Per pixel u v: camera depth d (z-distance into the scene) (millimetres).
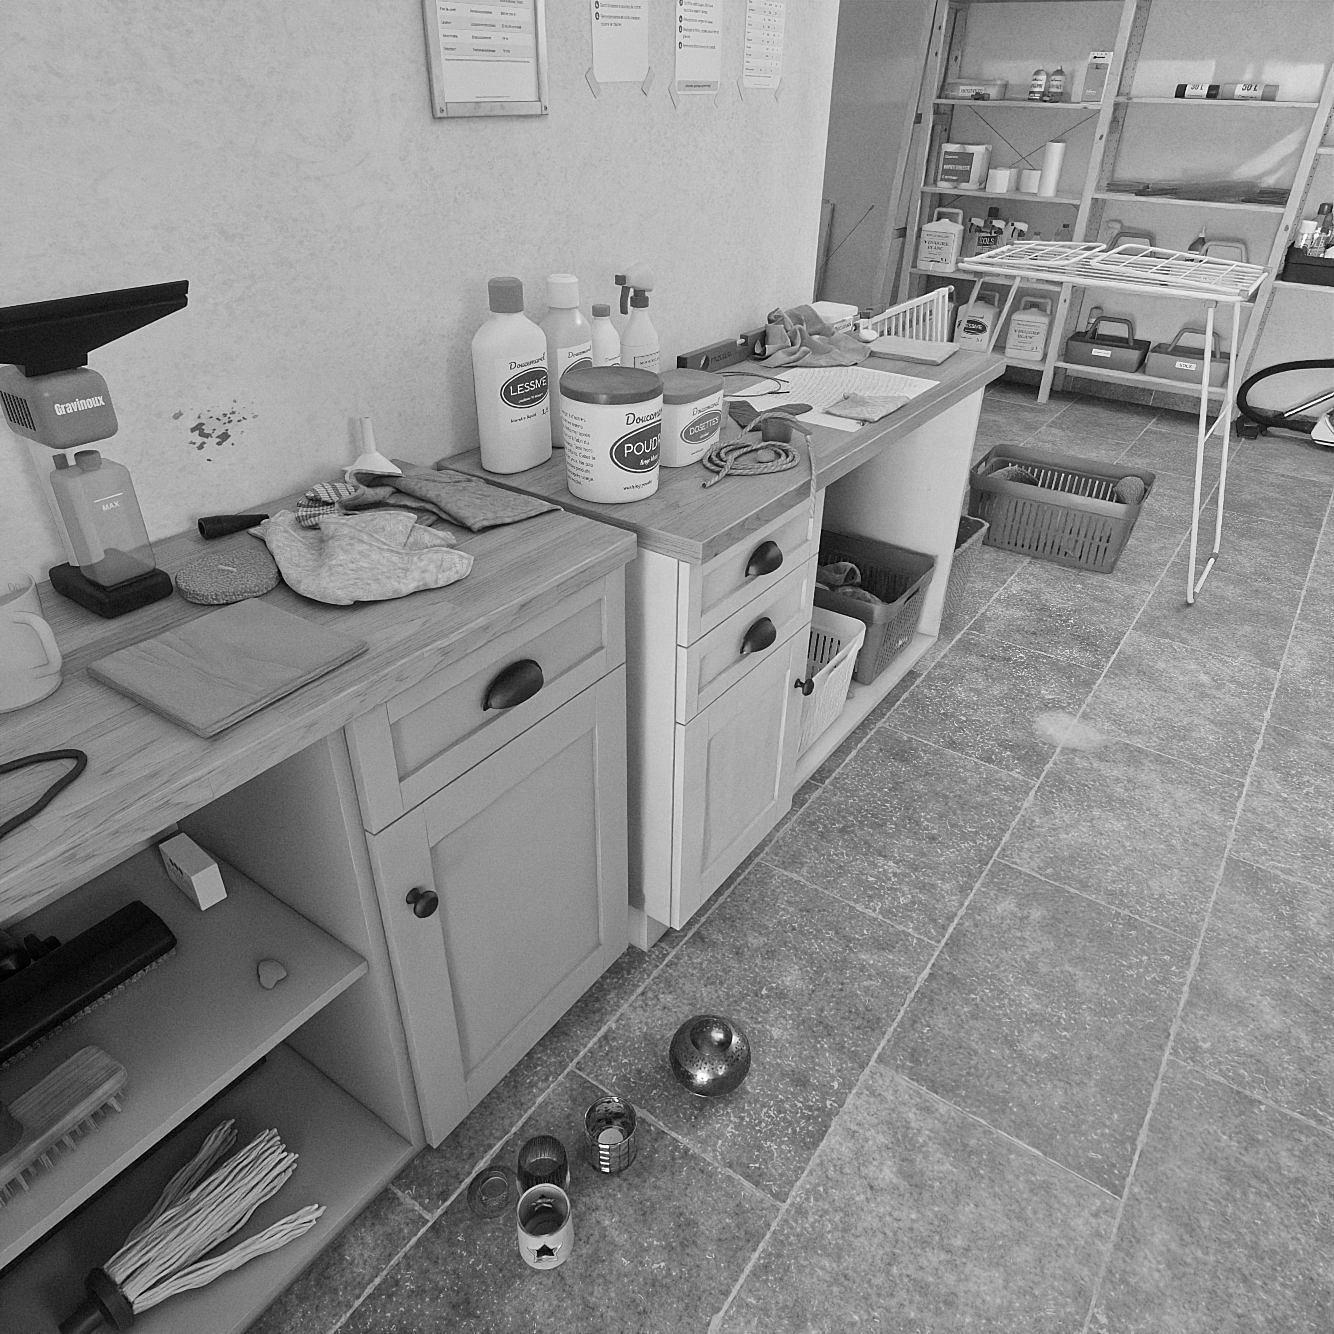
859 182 5304
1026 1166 1470
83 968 1095
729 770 1707
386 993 1197
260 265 1229
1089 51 4457
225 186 1161
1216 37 4177
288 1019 1093
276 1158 1278
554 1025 1671
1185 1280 1335
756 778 1826
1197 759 2362
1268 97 4076
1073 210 4768
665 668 1457
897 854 2054
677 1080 1584
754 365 2113
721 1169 1458
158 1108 997
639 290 1708
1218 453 4314
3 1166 887
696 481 1510
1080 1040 1665
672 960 1797
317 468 1396
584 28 1551
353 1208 1285
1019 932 1873
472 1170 1448
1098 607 3033
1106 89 4224
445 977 1257
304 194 1247
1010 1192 1436
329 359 1355
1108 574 3237
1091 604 3049
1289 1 3995
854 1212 1406
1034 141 4738
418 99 1342
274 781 1103
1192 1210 1418
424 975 1218
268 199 1210
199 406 1221
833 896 1945
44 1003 1061
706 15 1783
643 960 1796
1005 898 1950
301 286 1285
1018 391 5105
